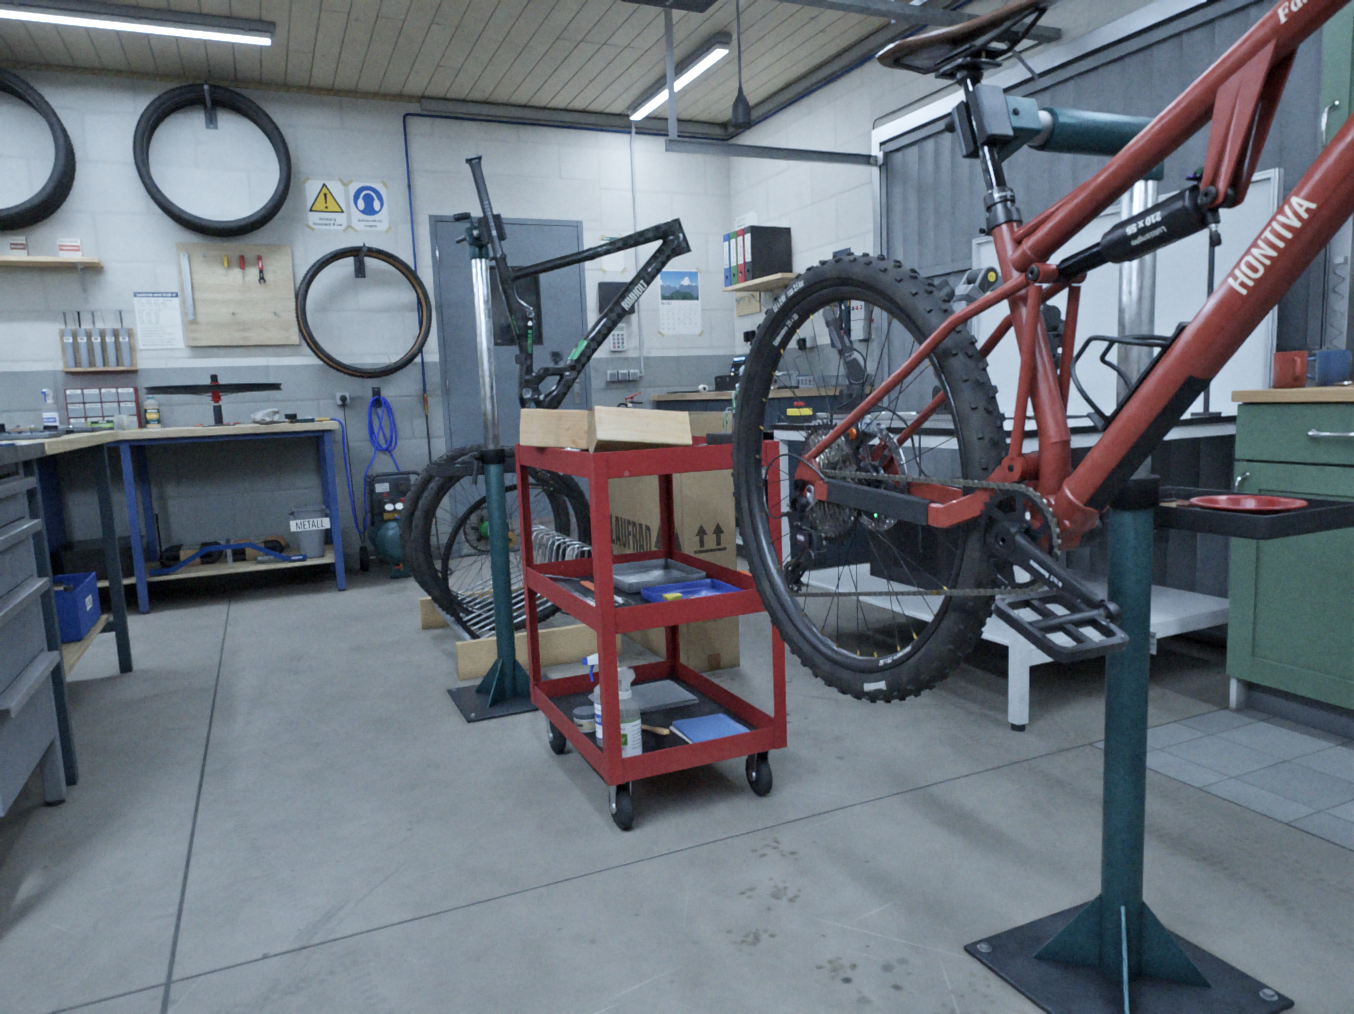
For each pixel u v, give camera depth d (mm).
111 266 4789
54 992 1547
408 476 5165
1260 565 2485
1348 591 2287
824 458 1503
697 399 5449
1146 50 3265
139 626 4197
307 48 4519
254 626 4105
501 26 4348
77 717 2960
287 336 5127
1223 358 915
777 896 1749
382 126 5251
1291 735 2415
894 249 4632
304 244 5152
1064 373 1135
